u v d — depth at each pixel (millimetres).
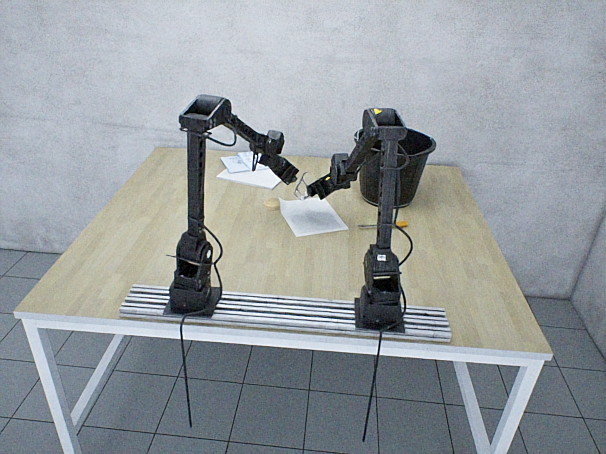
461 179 2364
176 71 2404
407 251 1794
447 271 1697
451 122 2414
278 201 2024
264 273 1637
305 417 2098
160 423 2039
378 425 2081
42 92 2517
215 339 1441
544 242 2703
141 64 2401
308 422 2077
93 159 2684
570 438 2071
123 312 1419
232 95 2440
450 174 2409
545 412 2181
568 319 2736
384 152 1275
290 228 1895
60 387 1628
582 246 2695
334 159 1777
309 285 1593
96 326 1444
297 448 1970
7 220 2938
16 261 2954
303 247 1784
